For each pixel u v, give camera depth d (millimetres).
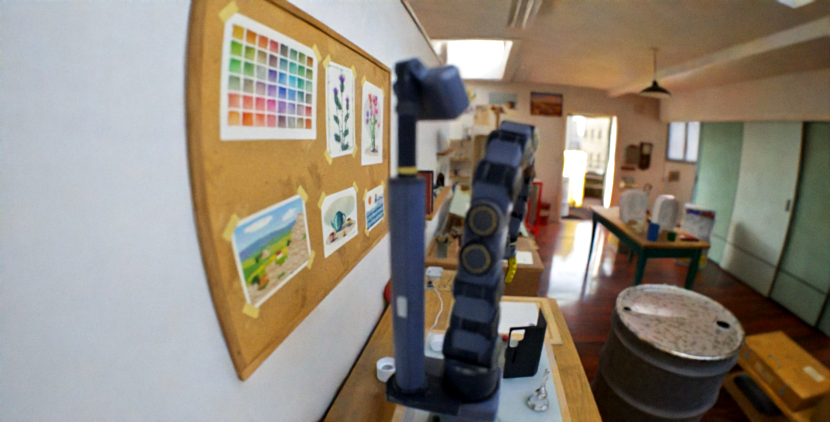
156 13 233
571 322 2426
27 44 106
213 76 339
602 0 1722
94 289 192
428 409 438
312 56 586
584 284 3114
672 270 3286
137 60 226
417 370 448
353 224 880
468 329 441
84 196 185
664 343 903
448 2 2073
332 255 753
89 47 165
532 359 704
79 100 168
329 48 654
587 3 1820
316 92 624
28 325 117
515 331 1036
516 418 584
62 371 139
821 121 1554
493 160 419
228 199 396
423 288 426
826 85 1393
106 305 204
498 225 405
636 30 2117
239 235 421
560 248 4238
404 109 366
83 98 172
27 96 116
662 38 2140
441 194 1886
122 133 225
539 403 603
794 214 1961
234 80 381
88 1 148
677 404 810
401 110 368
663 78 3111
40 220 138
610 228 3077
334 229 758
